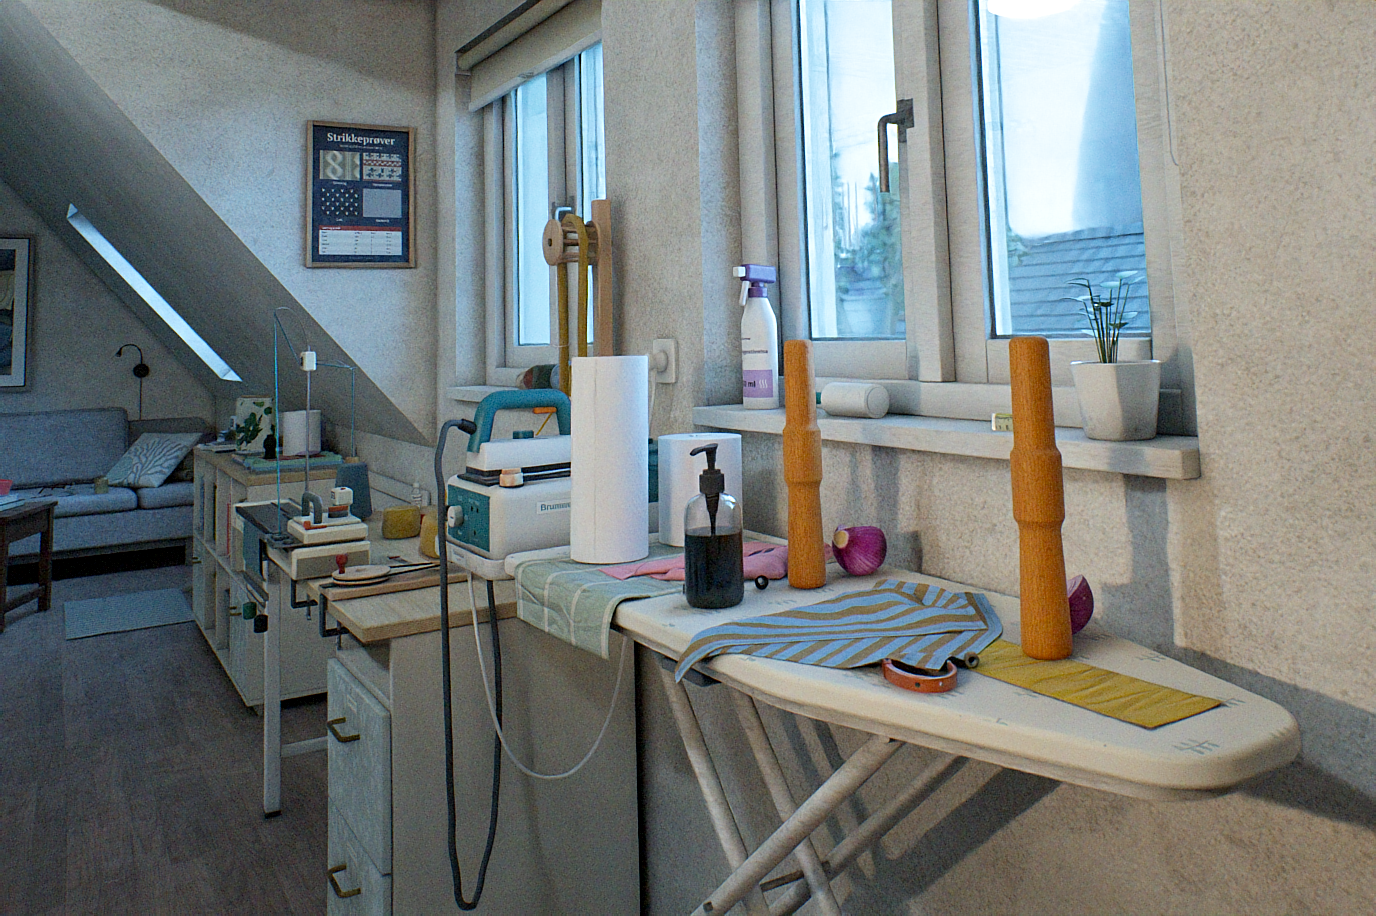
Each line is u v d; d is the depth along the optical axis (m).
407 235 3.286
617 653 2.107
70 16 2.876
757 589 1.354
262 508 2.832
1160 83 1.292
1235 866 1.091
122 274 5.899
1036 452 1.048
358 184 3.225
